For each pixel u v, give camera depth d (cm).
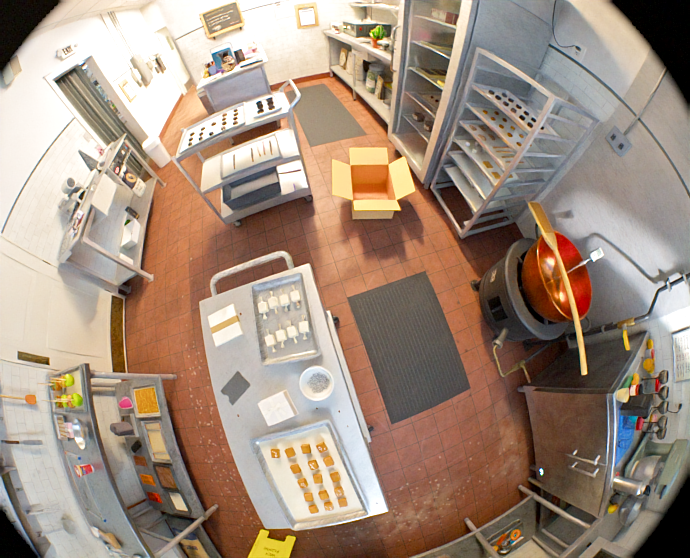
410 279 152.8
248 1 108.0
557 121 68.4
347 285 155.2
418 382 131.6
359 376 136.5
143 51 144.8
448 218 166.8
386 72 222.0
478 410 121.4
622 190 44.3
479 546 65.6
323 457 50.0
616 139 32.4
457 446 115.2
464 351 135.2
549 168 87.7
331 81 261.1
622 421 30.7
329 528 101.3
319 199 179.8
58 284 85.6
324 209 176.1
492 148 91.3
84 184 107.8
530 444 105.1
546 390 86.1
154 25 125.4
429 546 86.8
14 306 38.9
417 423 123.8
